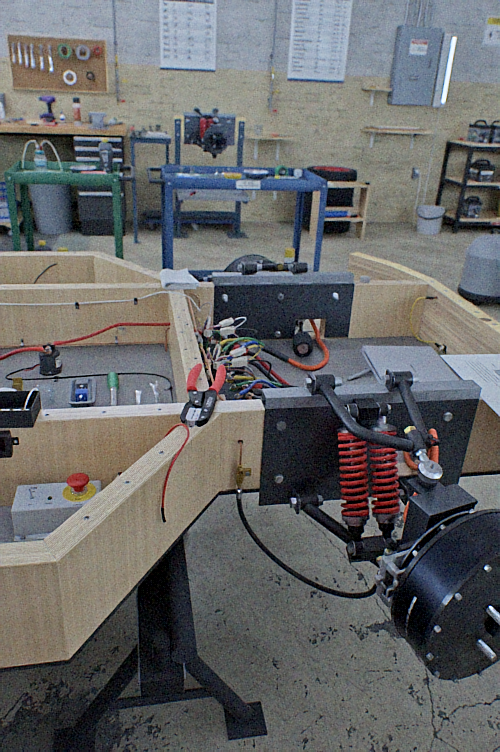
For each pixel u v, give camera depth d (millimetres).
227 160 5929
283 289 1863
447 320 1839
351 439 1136
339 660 1546
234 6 5357
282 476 1225
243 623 1637
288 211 6262
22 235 5291
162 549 1050
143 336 1854
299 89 5757
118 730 1356
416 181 6362
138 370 1700
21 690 1432
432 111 6069
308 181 3325
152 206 5998
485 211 6578
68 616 832
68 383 1611
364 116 5974
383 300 1945
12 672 1473
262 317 1892
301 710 1418
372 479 1163
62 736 1330
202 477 1132
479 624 904
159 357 1784
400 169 6275
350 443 1135
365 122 6001
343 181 5672
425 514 970
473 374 1337
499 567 870
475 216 6171
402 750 1344
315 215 5572
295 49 5593
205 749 1326
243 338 1724
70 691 1435
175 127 5115
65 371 1674
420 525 989
